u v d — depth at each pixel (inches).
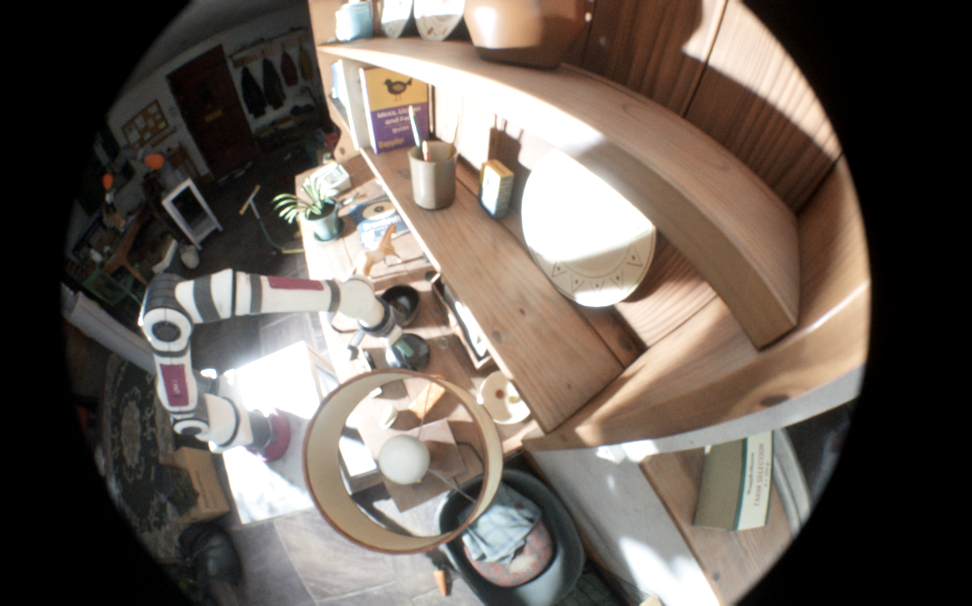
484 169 15.16
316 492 7.51
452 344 28.80
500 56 5.77
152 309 6.06
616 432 5.59
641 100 5.75
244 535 33.35
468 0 4.49
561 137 3.92
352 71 15.95
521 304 13.56
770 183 4.01
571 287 13.57
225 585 22.63
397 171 19.94
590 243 12.01
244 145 113.99
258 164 115.00
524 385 11.30
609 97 4.92
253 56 75.45
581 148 3.68
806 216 2.79
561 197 12.51
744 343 2.72
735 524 7.80
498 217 16.92
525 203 14.16
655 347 10.25
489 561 35.95
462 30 11.91
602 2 5.04
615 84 6.75
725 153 4.51
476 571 36.47
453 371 27.17
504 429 24.12
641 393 5.65
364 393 14.91
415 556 38.21
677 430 3.70
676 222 2.81
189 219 93.02
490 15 4.51
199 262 76.62
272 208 93.08
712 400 2.87
